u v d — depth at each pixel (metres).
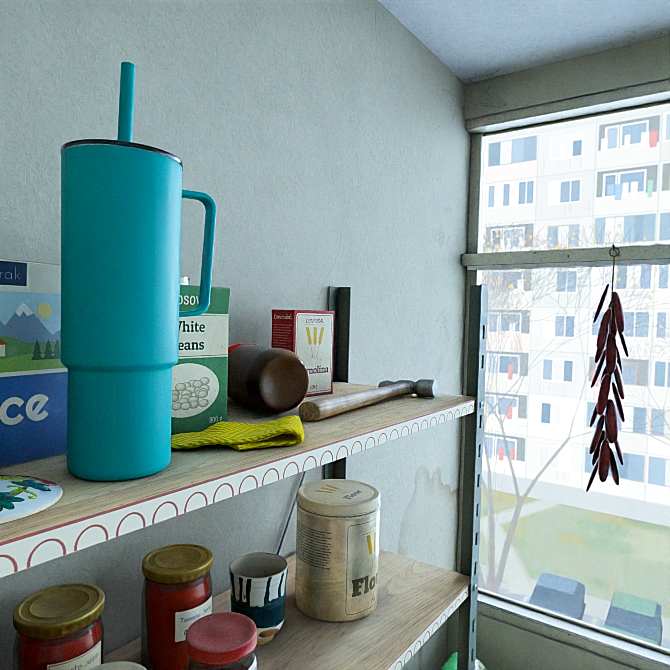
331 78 1.043
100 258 0.393
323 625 0.765
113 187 0.392
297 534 0.814
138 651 0.696
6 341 0.435
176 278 0.435
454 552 1.651
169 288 0.424
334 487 0.849
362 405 0.755
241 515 0.891
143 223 0.402
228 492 0.441
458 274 1.588
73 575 0.658
